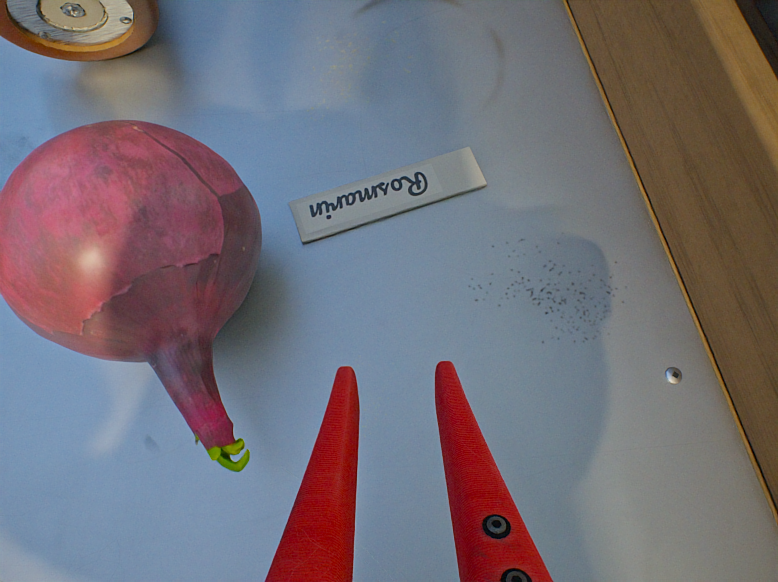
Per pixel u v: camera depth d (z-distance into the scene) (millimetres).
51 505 174
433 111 223
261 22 238
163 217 136
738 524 174
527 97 226
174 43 234
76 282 131
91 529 172
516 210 209
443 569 169
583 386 188
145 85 226
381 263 202
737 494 177
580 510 175
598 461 180
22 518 173
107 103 223
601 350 192
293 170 214
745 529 173
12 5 191
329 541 69
